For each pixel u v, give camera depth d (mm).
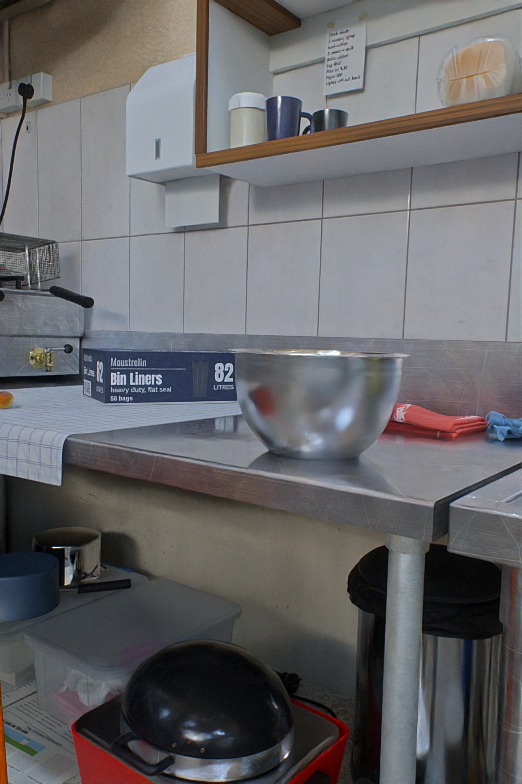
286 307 1596
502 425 1104
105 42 1924
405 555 698
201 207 1679
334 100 1488
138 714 1049
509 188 1276
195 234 1755
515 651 656
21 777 1200
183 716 1009
